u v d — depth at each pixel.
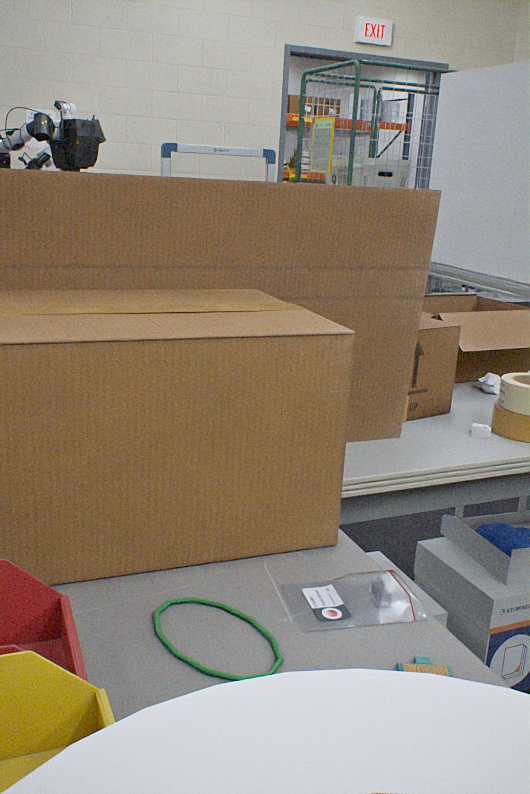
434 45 6.938
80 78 5.932
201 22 6.147
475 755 0.136
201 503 0.849
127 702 0.644
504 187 3.350
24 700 0.562
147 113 6.186
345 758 0.133
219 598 0.807
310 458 0.885
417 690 0.152
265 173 6.328
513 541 1.959
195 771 0.128
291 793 0.125
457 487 1.277
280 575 0.860
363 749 0.136
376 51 6.752
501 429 1.366
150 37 6.037
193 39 6.160
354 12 6.583
